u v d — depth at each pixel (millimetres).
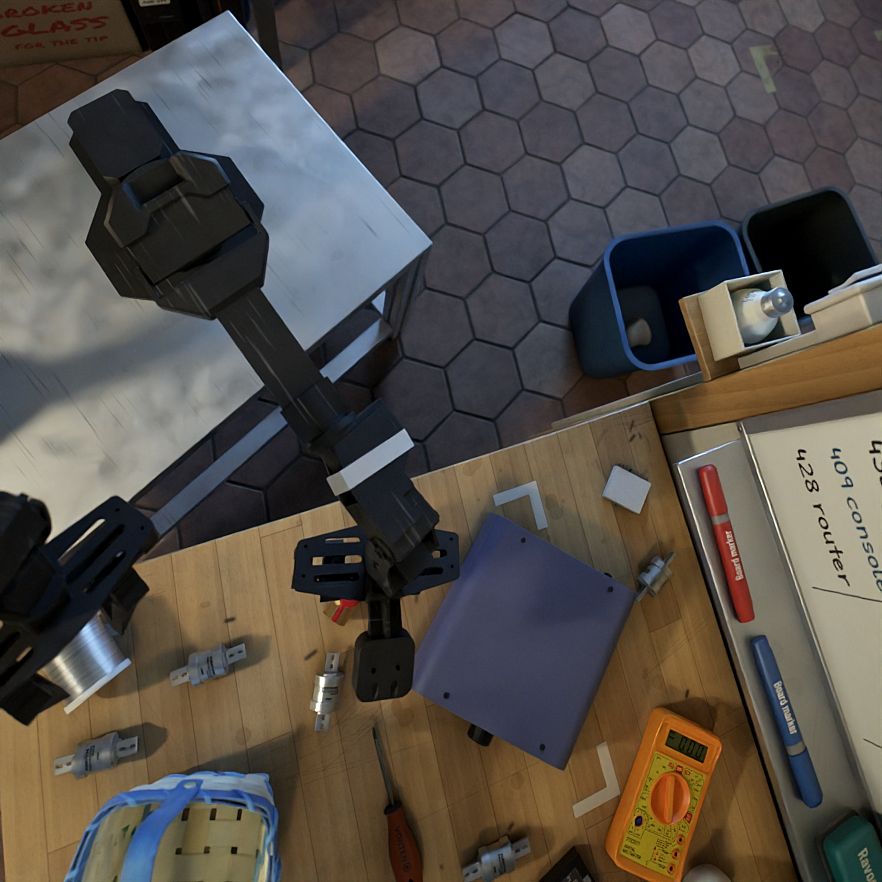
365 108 1819
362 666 584
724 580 659
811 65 2362
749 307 767
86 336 874
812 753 618
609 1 2207
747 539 681
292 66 1802
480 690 702
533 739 698
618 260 1587
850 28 2497
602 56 2115
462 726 729
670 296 1808
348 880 646
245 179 1010
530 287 1769
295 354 612
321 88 1803
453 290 1703
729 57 2265
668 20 2249
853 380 576
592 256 1851
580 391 1699
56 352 856
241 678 687
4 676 434
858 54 2455
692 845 745
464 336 1668
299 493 1428
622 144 2015
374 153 1779
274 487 1418
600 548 848
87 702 640
